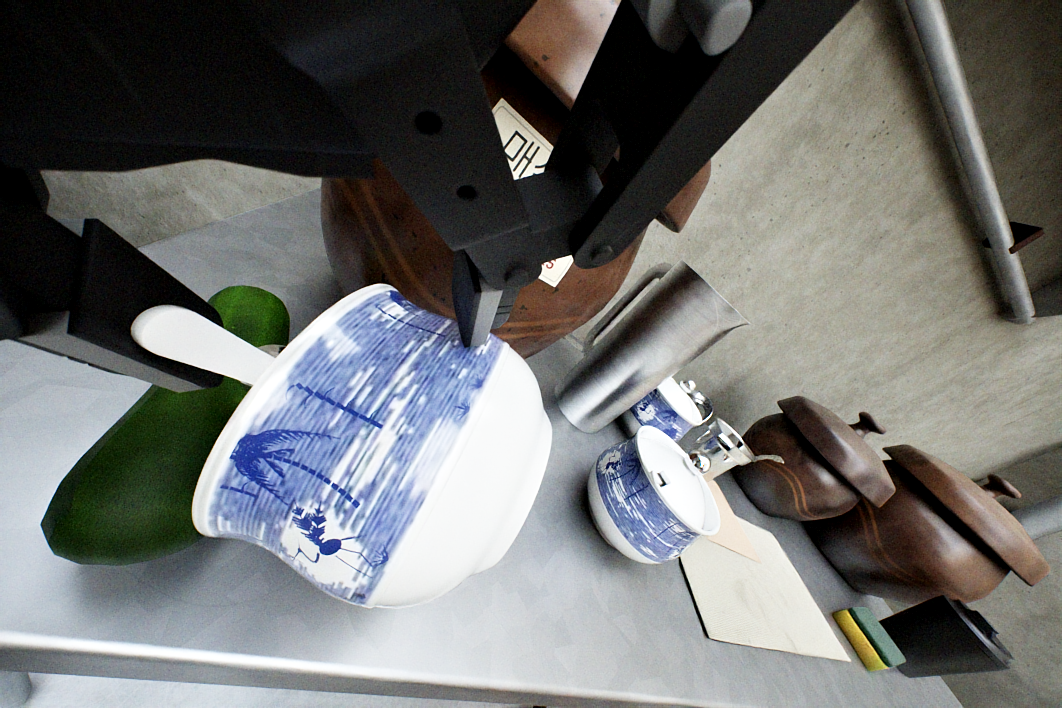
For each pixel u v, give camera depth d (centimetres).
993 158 50.3
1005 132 48.3
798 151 48.4
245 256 24.8
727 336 67.5
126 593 11.7
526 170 15.9
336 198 19.0
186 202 48.1
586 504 30.7
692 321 30.5
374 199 17.0
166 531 10.2
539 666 18.8
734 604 34.5
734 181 50.3
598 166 7.3
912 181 51.6
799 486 53.0
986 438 93.2
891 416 85.3
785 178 50.4
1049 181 52.7
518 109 15.4
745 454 48.6
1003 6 40.3
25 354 14.1
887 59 42.7
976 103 46.0
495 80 15.1
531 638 19.5
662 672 23.8
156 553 10.5
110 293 5.7
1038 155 50.4
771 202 52.4
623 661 22.4
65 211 48.0
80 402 14.2
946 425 88.7
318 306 26.1
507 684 17.3
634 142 5.0
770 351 70.4
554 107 15.6
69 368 14.7
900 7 39.8
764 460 57.0
